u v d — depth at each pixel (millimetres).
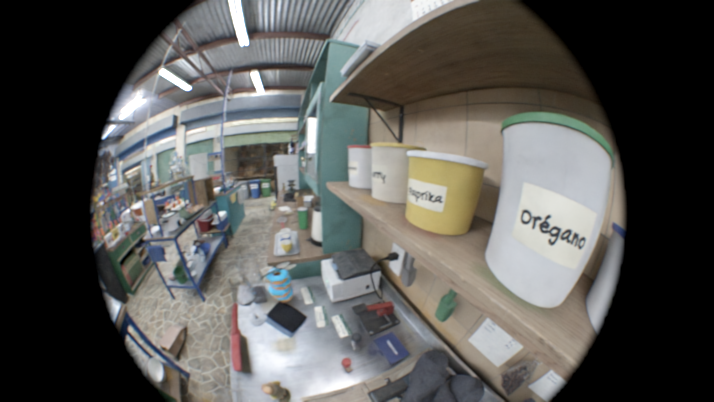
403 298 638
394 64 242
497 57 109
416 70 251
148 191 580
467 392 169
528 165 87
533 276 83
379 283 744
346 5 741
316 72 822
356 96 453
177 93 1271
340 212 840
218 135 4033
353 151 511
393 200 388
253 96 2583
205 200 1603
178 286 927
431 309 483
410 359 376
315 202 1424
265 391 167
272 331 443
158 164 2959
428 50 169
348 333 486
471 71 187
